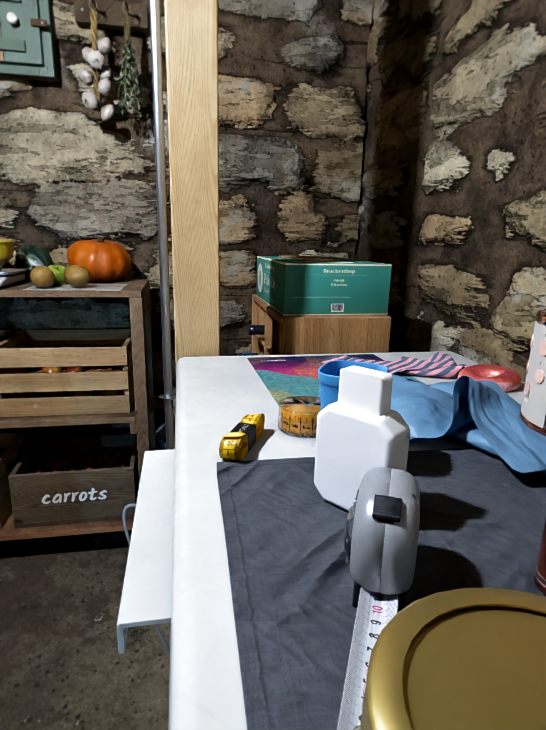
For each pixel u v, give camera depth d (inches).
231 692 9.68
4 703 45.21
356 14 69.37
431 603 5.74
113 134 67.62
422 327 57.94
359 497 11.88
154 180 70.86
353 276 46.51
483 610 5.76
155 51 33.50
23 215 68.94
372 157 72.55
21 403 59.38
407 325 63.15
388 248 67.29
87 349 59.01
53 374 59.11
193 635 11.07
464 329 50.72
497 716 4.48
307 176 74.59
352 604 11.97
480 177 46.62
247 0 66.54
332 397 17.95
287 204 74.47
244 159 71.59
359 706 8.89
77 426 77.56
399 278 64.14
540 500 17.11
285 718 9.14
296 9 67.79
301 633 11.12
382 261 69.59
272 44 69.07
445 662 5.04
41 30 61.34
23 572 62.61
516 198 41.70
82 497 63.90
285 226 75.36
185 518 15.69
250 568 13.25
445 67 52.45
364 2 69.12
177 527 15.44
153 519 16.59
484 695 4.69
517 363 41.55
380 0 67.48
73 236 69.84
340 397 15.71
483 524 15.58
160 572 14.00
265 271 54.49
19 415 59.71
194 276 36.55
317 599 12.17
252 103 70.08
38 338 69.08
